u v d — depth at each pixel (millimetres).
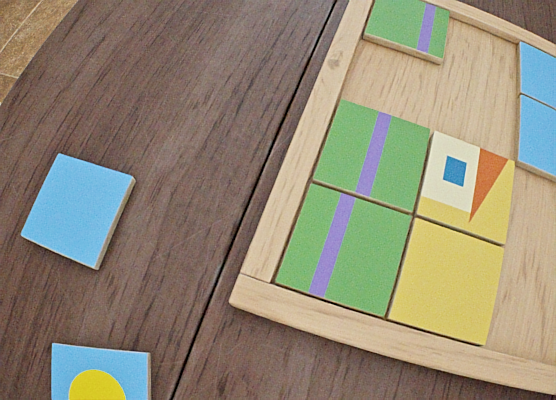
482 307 175
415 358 166
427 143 204
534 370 163
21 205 196
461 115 219
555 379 161
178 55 232
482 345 170
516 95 227
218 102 220
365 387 171
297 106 221
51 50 235
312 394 170
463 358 166
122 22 243
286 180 193
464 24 247
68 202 191
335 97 211
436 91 224
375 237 186
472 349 167
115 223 191
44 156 207
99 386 161
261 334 179
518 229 196
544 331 177
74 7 250
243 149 211
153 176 204
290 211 188
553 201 202
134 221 195
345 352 177
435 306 175
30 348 170
